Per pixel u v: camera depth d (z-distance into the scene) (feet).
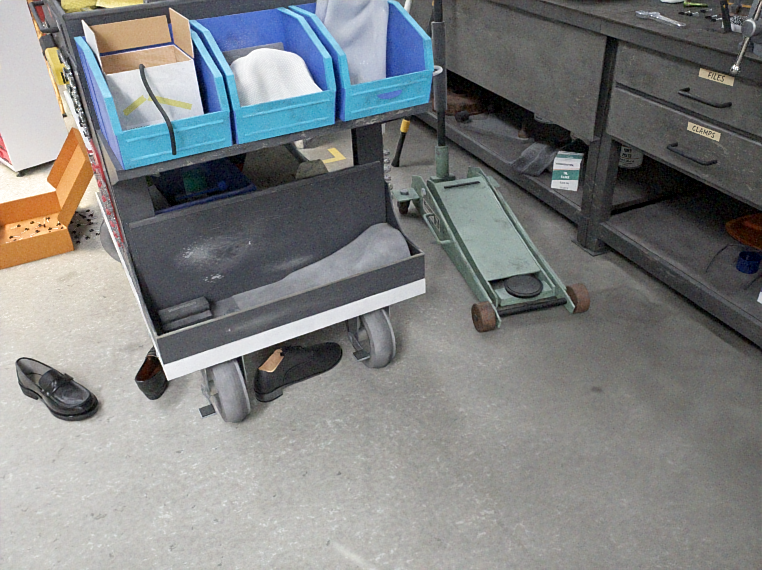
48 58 5.567
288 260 5.943
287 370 6.103
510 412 5.842
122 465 5.527
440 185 8.276
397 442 5.608
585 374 6.209
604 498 5.048
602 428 5.639
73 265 8.273
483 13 8.588
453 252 7.723
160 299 5.532
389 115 4.777
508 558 4.664
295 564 4.696
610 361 6.346
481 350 6.564
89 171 8.193
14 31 9.797
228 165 6.096
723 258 6.978
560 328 6.802
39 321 7.301
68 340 6.991
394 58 5.094
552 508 4.993
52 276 8.076
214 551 4.811
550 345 6.583
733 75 5.463
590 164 7.589
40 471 5.511
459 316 7.046
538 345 6.591
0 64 9.825
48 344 6.948
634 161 8.860
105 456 5.618
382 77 5.357
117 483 5.371
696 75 5.799
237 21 4.749
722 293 6.458
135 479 5.397
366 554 4.738
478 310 6.657
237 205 5.454
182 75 4.256
